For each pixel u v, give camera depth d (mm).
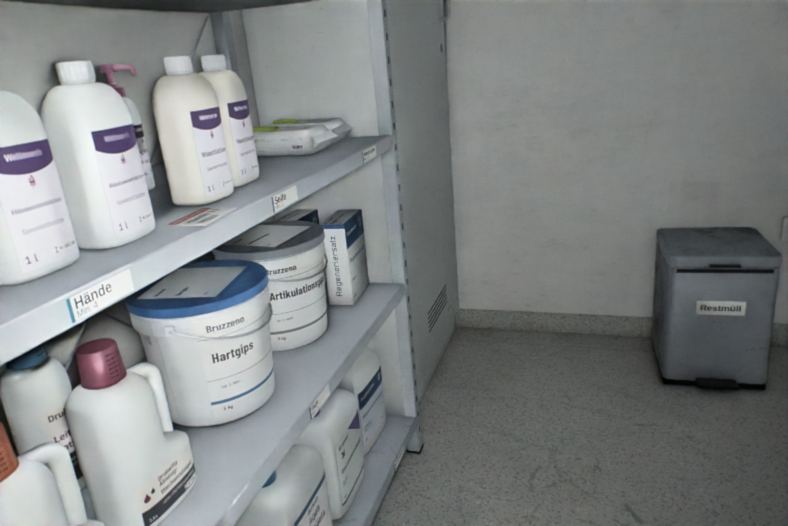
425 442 1818
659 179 2124
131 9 1285
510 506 1543
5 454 612
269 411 1074
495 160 2270
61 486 706
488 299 2463
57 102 674
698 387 1974
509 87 2171
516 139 2223
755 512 1466
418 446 1764
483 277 2438
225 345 1003
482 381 2115
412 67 1798
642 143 2103
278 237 1284
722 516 1462
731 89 1975
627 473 1622
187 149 873
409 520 1526
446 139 2221
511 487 1607
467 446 1783
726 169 2054
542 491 1583
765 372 1912
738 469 1607
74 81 689
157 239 745
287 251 1211
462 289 2483
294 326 1277
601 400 1948
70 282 617
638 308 2294
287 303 1253
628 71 2043
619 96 2076
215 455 968
